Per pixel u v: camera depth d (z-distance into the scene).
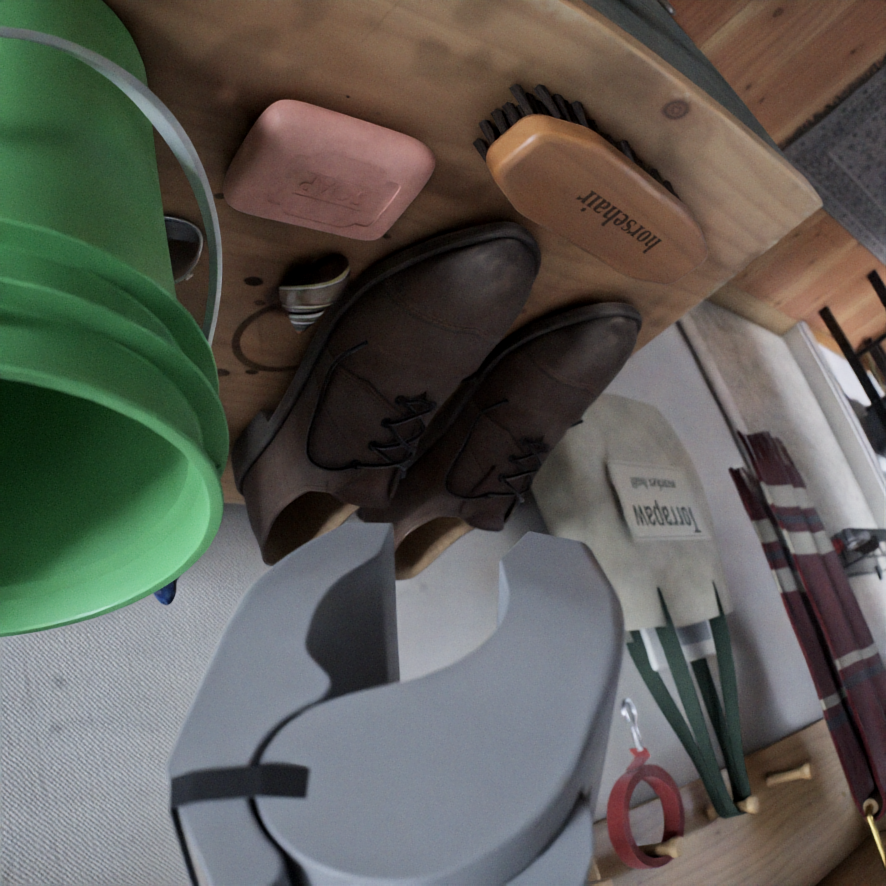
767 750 0.987
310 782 0.116
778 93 1.399
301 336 0.495
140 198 0.220
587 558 0.189
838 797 1.049
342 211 0.372
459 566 0.833
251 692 0.135
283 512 0.613
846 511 1.924
